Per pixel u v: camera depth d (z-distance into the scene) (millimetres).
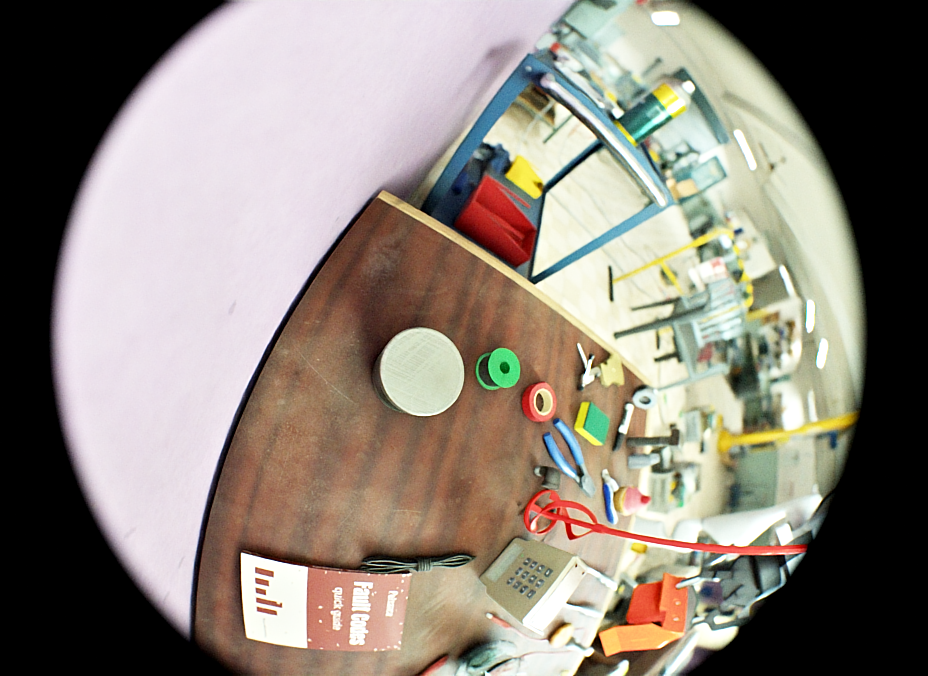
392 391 258
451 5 113
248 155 85
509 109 1904
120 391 53
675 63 2587
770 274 5467
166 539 87
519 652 263
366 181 310
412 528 278
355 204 330
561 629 302
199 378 131
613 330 1562
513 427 387
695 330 1411
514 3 191
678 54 2346
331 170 191
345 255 333
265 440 232
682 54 2287
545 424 419
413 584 251
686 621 128
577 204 1833
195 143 50
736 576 125
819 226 1639
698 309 1074
